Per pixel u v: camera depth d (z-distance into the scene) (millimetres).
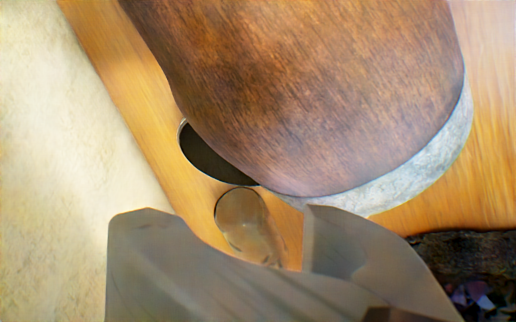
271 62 249
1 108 396
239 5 243
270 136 266
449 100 280
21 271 399
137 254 202
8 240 391
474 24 360
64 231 438
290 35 245
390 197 289
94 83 486
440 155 285
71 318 437
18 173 404
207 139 297
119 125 511
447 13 281
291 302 177
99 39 457
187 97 285
